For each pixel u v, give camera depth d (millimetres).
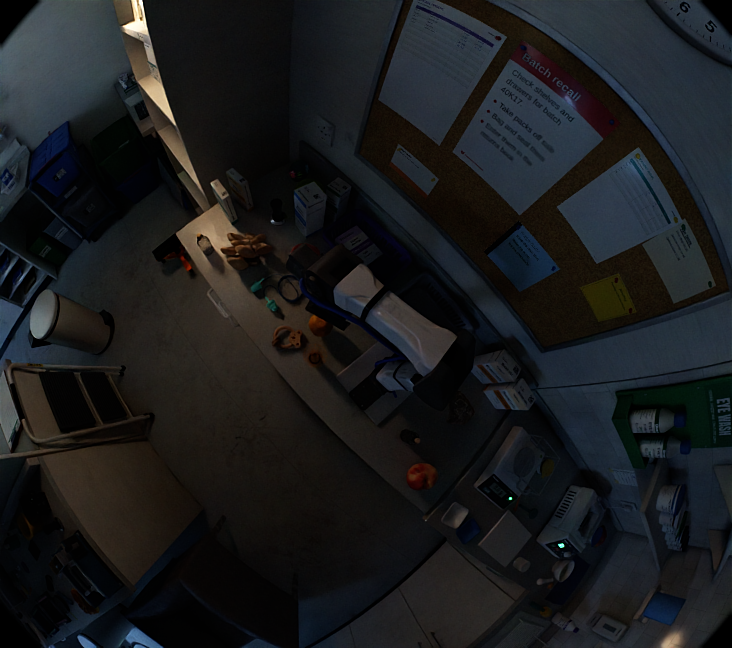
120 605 651
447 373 324
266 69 536
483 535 713
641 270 325
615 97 181
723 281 171
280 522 1325
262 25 379
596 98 207
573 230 407
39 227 895
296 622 763
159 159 1365
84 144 1007
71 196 1002
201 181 750
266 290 767
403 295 833
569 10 120
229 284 744
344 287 364
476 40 261
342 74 510
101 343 1227
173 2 165
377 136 605
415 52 349
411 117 492
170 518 898
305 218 736
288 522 1337
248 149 796
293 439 1492
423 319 355
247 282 759
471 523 713
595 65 164
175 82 374
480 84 332
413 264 898
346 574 1300
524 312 660
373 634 908
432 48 322
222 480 1314
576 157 307
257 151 838
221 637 619
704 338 248
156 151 1732
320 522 1381
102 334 1224
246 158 828
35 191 613
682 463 367
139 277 1473
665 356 356
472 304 815
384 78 446
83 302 1292
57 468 451
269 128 778
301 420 1533
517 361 806
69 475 494
